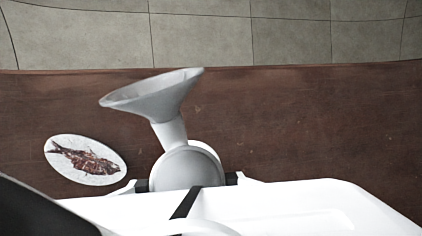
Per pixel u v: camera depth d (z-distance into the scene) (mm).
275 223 108
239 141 480
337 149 556
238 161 481
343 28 1668
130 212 120
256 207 118
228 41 1414
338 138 556
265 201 124
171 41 1313
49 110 378
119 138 411
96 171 393
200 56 1366
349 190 130
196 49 1357
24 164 371
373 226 99
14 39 1105
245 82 478
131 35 1250
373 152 591
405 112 615
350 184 138
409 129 621
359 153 577
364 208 112
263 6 1474
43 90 374
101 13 1203
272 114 500
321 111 538
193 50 1352
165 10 1297
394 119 606
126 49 1245
